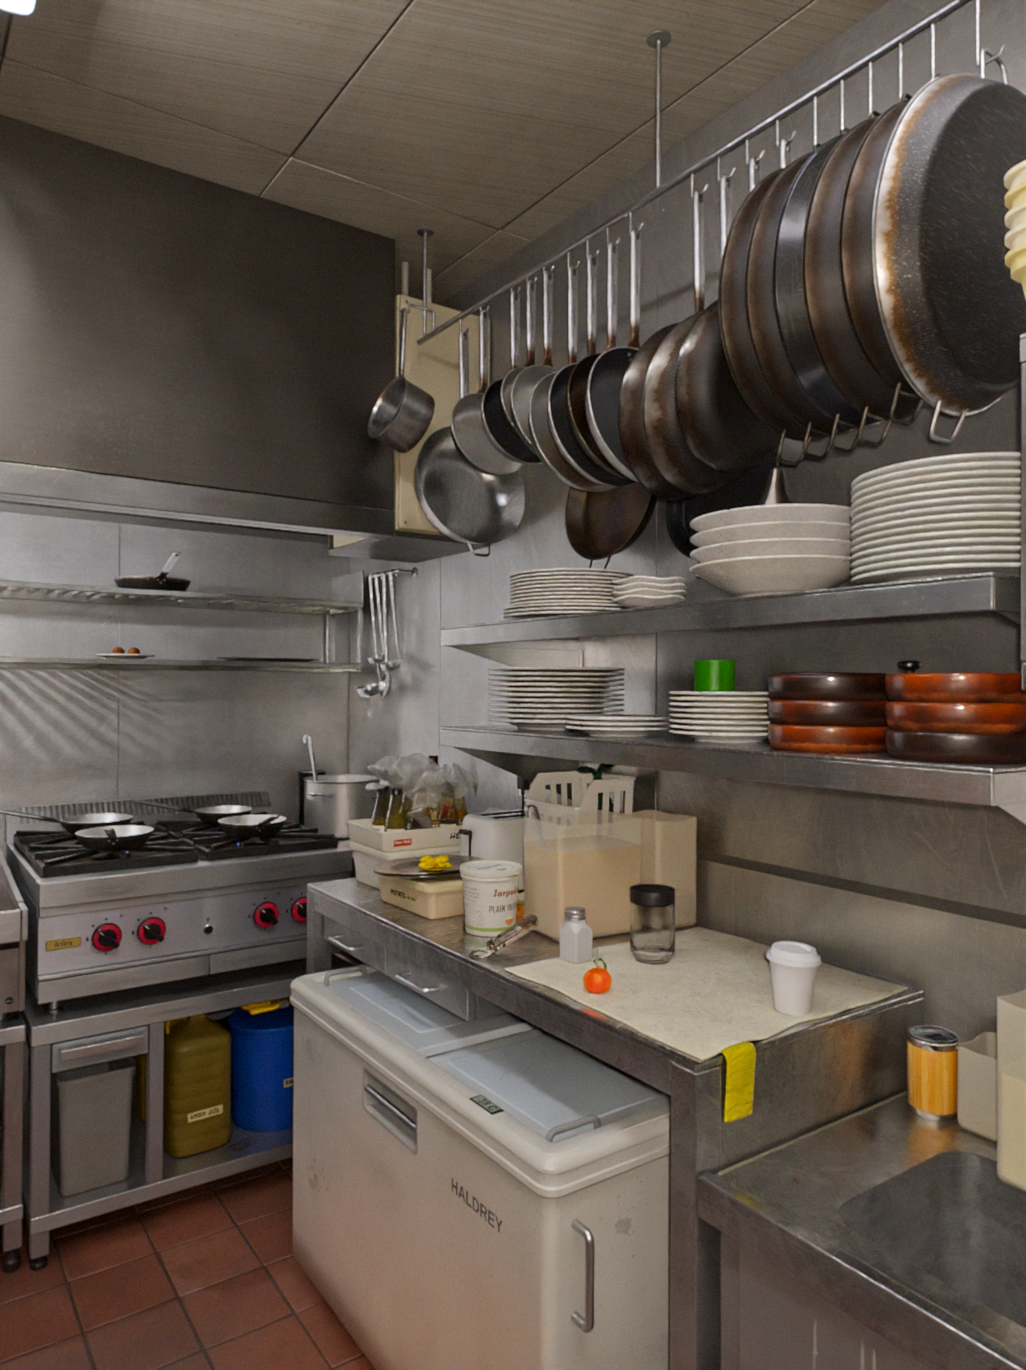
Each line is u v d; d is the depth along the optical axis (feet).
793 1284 3.736
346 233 8.165
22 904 7.468
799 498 5.995
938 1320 3.177
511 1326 4.713
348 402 8.170
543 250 8.339
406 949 6.371
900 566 4.080
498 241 8.493
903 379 4.273
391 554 9.589
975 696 3.759
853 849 5.642
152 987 8.303
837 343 4.178
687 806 6.801
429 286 9.039
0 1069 9.218
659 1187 4.885
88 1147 7.726
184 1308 6.928
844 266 3.988
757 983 5.224
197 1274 7.314
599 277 7.685
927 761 3.886
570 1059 5.929
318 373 8.009
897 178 3.706
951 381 4.024
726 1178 4.132
